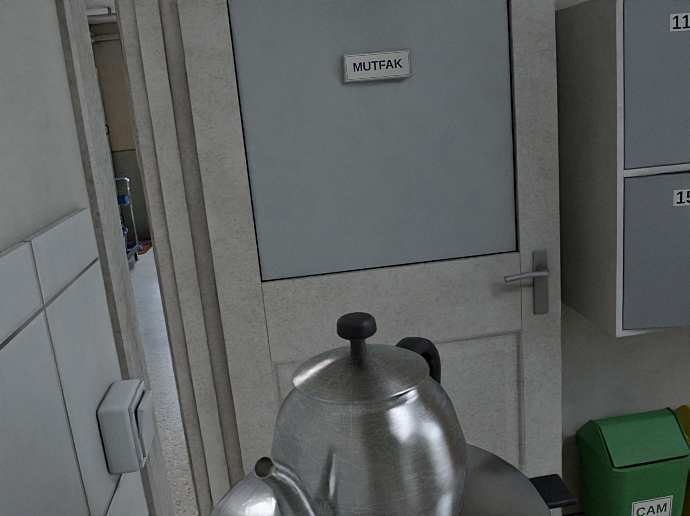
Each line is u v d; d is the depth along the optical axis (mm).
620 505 1899
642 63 1547
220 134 1610
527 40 1647
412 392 362
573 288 1928
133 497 652
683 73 1564
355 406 351
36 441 432
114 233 693
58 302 507
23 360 427
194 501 2647
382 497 342
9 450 390
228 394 1814
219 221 1658
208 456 1836
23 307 438
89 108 648
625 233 1639
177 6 1574
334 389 357
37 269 471
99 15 6725
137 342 739
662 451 1895
